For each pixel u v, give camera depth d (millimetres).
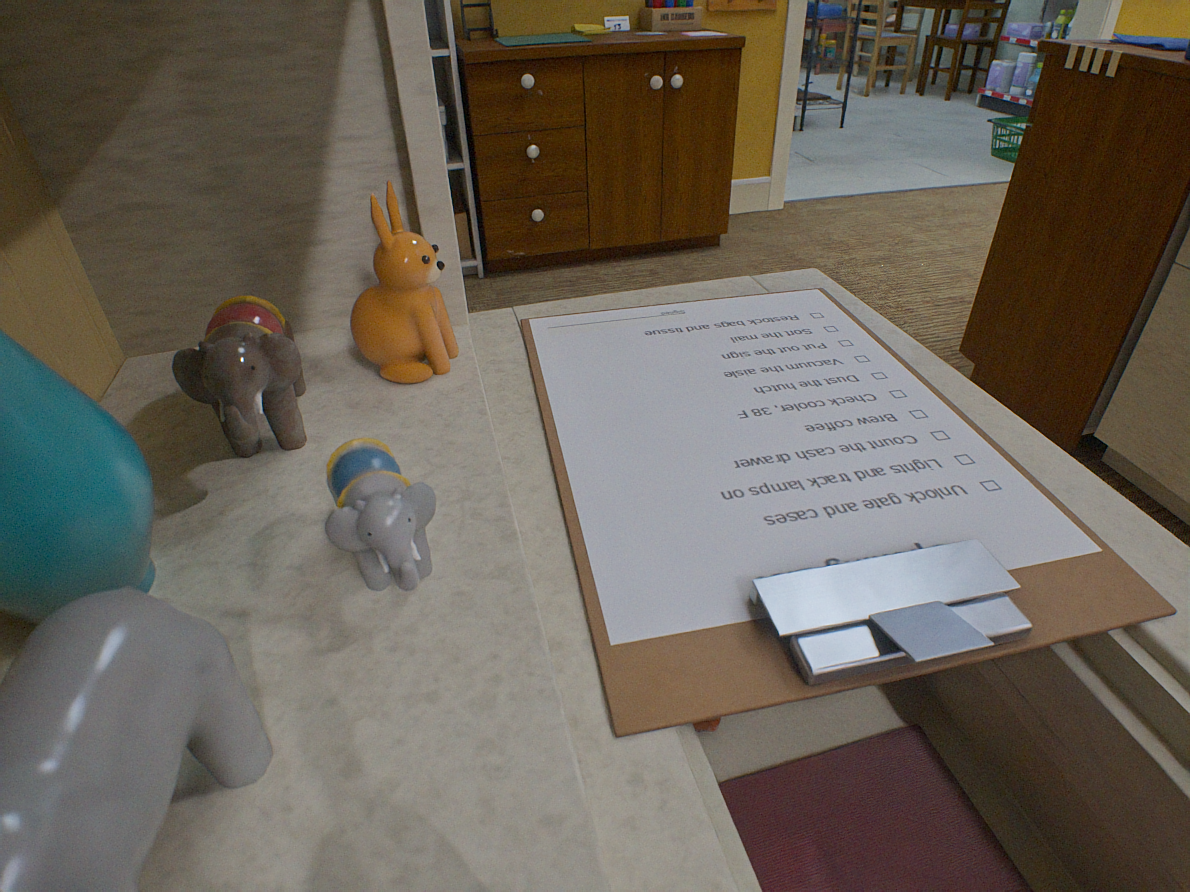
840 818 315
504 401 393
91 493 198
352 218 378
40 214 318
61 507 191
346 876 163
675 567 280
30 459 185
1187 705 231
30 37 292
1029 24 4699
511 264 2552
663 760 217
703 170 2460
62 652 133
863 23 6733
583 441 353
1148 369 1330
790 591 255
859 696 370
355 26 326
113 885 113
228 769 174
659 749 220
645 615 261
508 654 216
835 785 328
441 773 184
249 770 178
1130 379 1373
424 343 347
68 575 199
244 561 252
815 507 308
